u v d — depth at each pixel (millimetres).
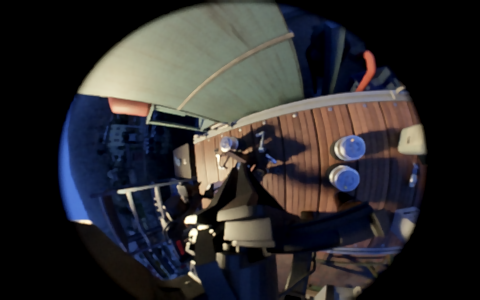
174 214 261
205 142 719
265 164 463
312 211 347
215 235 51
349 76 456
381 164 187
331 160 303
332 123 283
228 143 426
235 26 116
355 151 180
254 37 157
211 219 75
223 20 93
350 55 331
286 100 564
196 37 135
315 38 171
